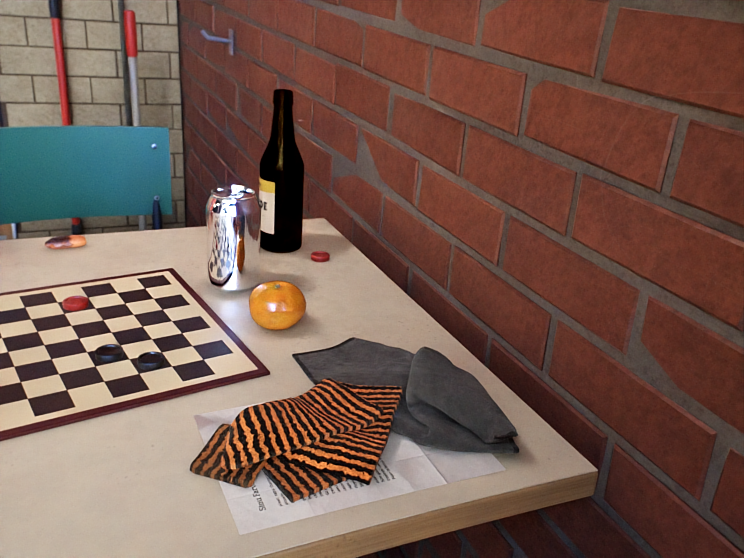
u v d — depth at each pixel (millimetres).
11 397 738
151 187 1524
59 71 2298
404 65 1056
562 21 750
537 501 686
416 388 743
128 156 1488
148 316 905
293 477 655
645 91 659
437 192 1004
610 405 735
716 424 629
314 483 650
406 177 1082
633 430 711
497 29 851
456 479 675
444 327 1020
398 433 727
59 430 703
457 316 988
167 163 1516
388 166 1136
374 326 931
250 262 972
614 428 734
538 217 807
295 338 889
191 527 601
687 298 637
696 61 610
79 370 788
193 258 1084
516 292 859
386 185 1152
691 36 614
